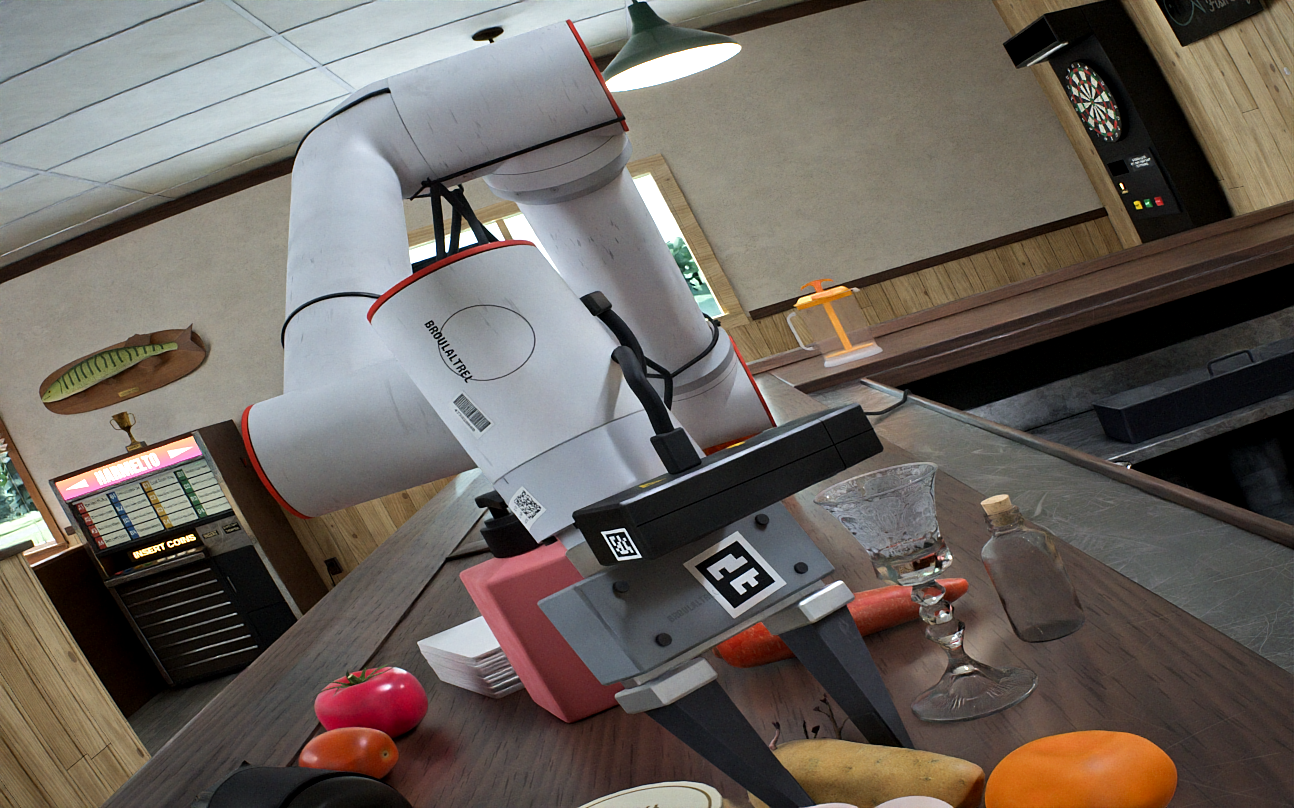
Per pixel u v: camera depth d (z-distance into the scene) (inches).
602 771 26.04
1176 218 192.69
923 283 243.79
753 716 26.81
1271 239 97.00
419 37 180.04
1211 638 22.53
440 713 34.43
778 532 20.45
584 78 33.38
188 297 242.03
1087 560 30.26
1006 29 236.64
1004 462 49.60
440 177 35.04
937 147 240.02
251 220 240.10
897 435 64.60
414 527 71.96
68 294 241.46
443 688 37.20
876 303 244.23
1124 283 98.16
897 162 240.36
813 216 241.69
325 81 188.16
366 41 172.58
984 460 51.27
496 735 30.85
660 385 43.59
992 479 47.24
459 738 31.46
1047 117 239.33
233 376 244.42
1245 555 29.08
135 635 239.08
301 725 36.14
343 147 33.29
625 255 39.12
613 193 37.45
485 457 19.40
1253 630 24.33
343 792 21.56
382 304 19.63
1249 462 106.29
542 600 18.99
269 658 44.35
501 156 34.88
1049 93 236.10
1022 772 16.23
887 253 242.88
